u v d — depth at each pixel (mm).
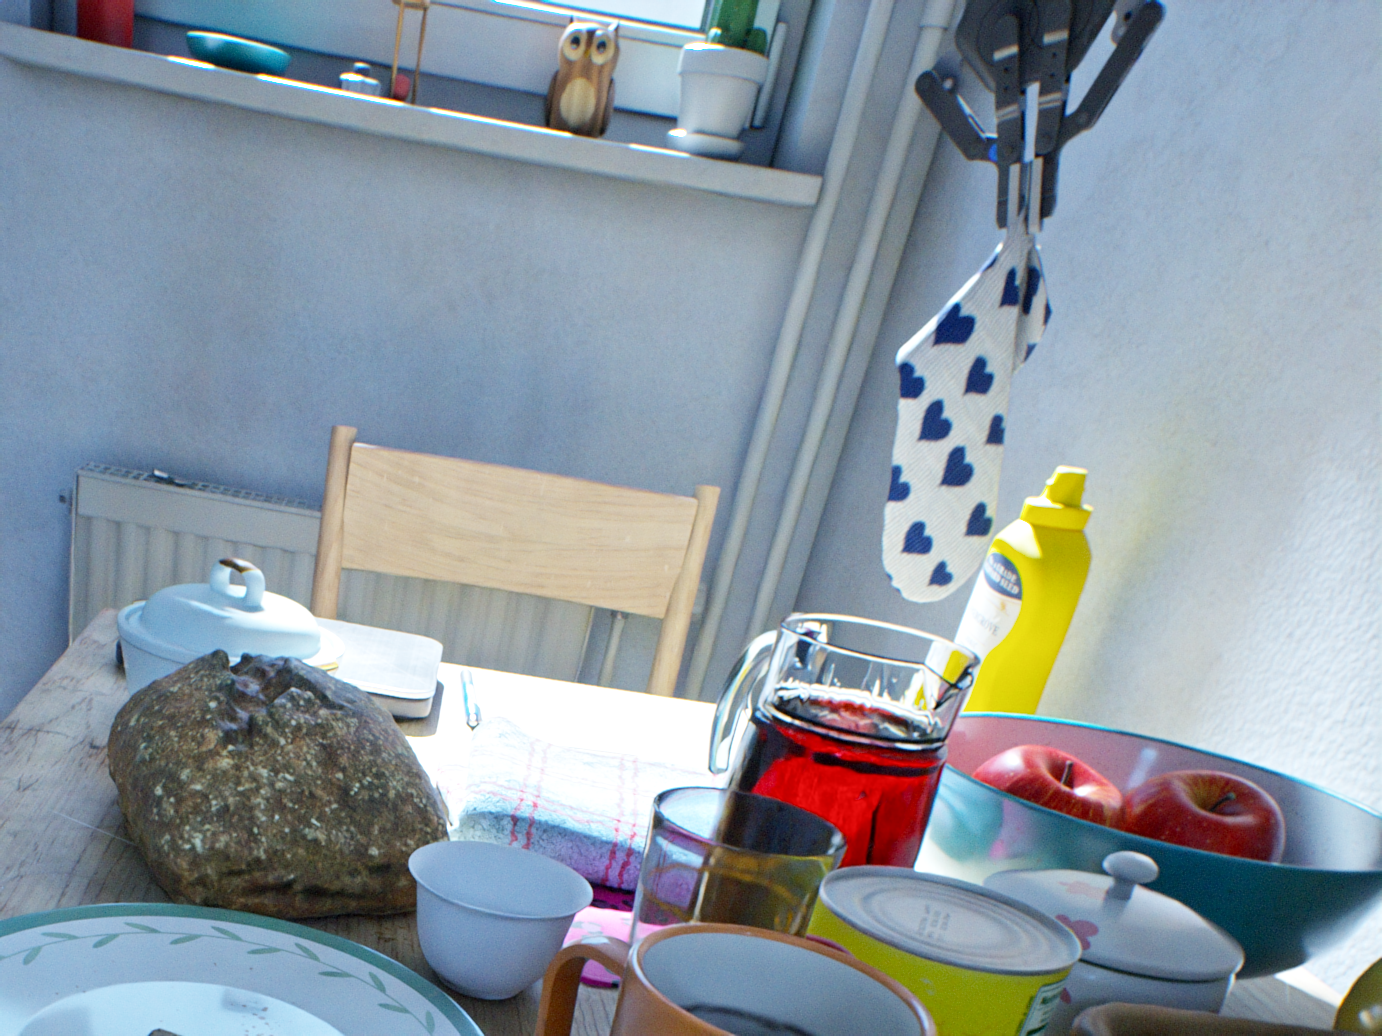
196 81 1422
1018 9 825
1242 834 663
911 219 1518
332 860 576
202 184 1513
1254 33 959
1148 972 500
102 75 1424
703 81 1437
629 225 1523
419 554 1360
